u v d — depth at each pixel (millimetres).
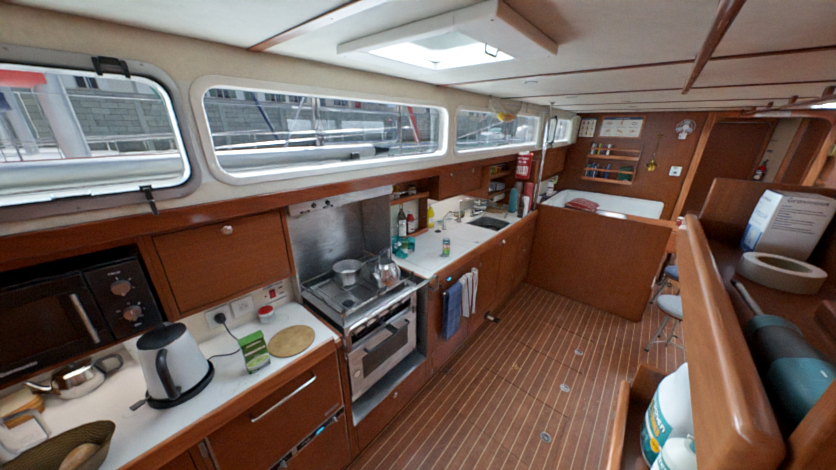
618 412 462
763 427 112
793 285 257
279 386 955
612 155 4066
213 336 1125
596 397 1859
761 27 642
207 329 1101
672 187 3737
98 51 665
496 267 2368
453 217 2667
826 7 532
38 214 649
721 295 202
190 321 1049
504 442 1587
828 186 327
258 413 933
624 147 3949
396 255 1827
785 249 309
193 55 796
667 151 3672
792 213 298
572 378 2000
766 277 269
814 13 560
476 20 552
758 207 334
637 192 4002
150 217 801
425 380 1847
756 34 689
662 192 3819
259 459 981
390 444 1569
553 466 1476
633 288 2521
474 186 2539
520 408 1781
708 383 152
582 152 4319
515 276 2866
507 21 558
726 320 175
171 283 916
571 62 1019
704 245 289
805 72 1115
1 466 631
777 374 149
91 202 708
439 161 1831
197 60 805
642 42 770
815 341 199
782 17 583
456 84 1542
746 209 356
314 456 1197
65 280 726
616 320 2612
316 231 1608
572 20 622
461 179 2333
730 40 739
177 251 908
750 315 227
